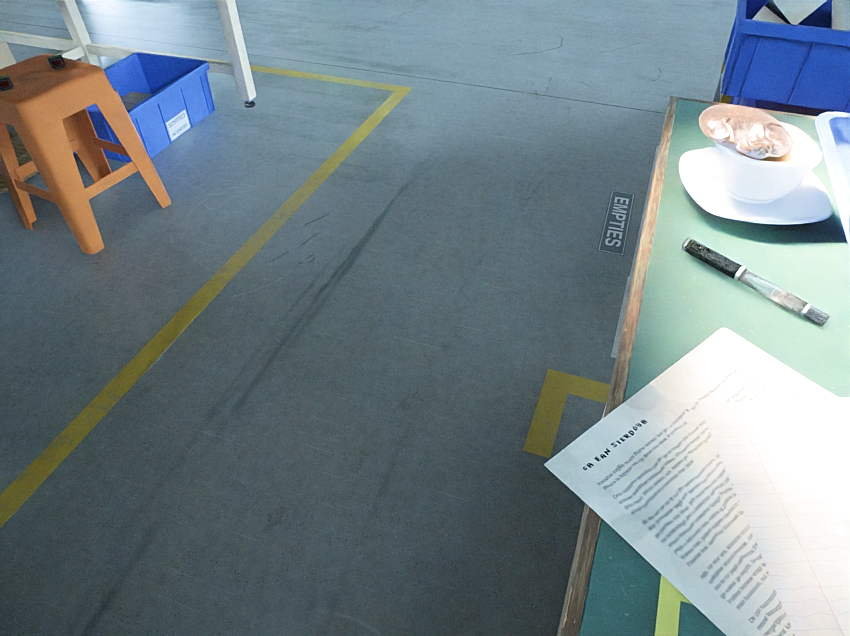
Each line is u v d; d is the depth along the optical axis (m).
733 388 0.458
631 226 1.885
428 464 1.274
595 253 1.787
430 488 1.234
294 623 1.045
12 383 1.440
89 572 1.111
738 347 0.488
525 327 1.566
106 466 1.274
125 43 3.074
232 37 2.303
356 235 1.858
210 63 2.433
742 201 0.629
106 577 1.104
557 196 2.009
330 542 1.151
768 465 0.408
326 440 1.319
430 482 1.243
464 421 1.353
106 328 1.574
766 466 0.408
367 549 1.141
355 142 2.284
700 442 0.423
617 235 1.847
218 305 1.634
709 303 0.527
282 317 1.599
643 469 0.408
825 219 0.618
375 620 1.049
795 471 0.405
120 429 1.342
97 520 1.185
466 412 1.371
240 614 1.057
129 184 2.085
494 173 2.116
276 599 1.075
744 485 0.397
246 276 1.721
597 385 1.425
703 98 2.555
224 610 1.061
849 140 0.723
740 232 0.602
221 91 2.633
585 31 3.146
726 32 3.135
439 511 1.197
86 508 1.204
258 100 2.562
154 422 1.356
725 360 0.478
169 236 1.863
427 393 1.412
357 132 2.342
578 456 0.416
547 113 2.453
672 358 0.481
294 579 1.101
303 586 1.091
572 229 1.874
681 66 2.806
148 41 3.090
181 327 1.573
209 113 2.468
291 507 1.204
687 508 0.386
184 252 1.804
